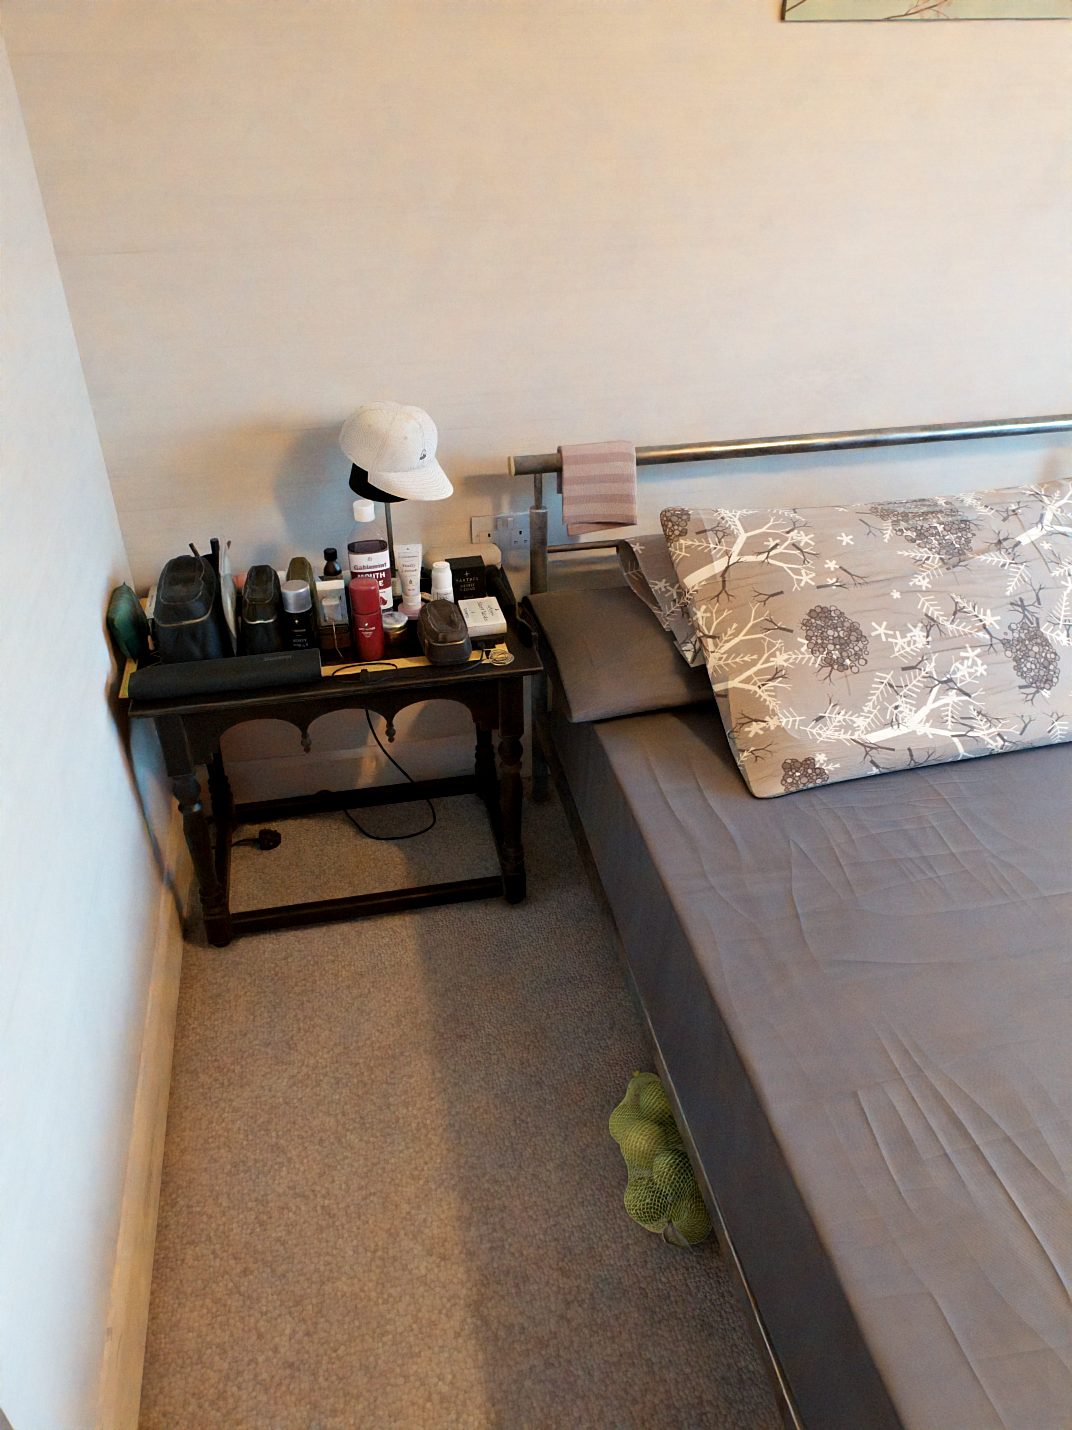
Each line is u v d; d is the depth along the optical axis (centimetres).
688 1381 153.4
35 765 143.8
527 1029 205.8
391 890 237.9
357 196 194.7
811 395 233.6
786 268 217.5
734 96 198.3
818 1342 120.4
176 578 199.3
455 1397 151.8
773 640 190.1
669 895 160.7
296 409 213.1
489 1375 154.2
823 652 188.3
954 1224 117.5
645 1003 176.4
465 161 195.1
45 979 137.5
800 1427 124.9
